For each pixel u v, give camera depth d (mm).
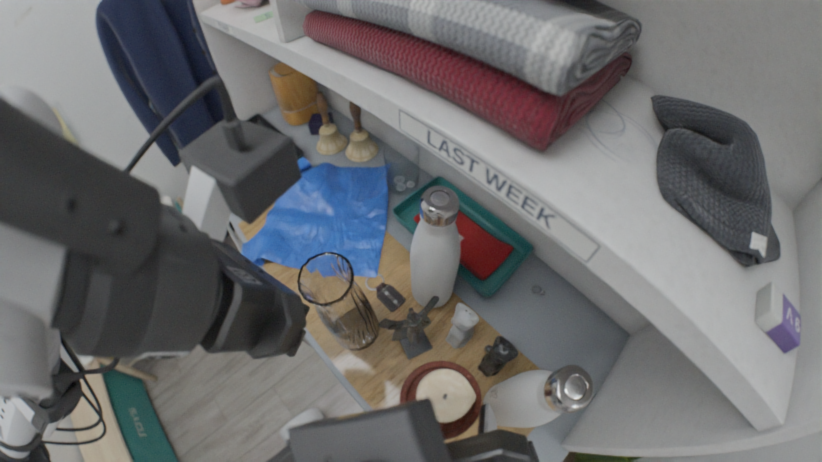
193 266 128
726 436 108
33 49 336
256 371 1261
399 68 207
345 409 1182
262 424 1118
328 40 249
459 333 440
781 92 116
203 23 554
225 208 157
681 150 162
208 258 141
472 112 191
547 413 244
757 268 122
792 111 113
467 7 138
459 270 532
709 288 120
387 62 212
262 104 853
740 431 97
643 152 181
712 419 138
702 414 155
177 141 792
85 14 464
